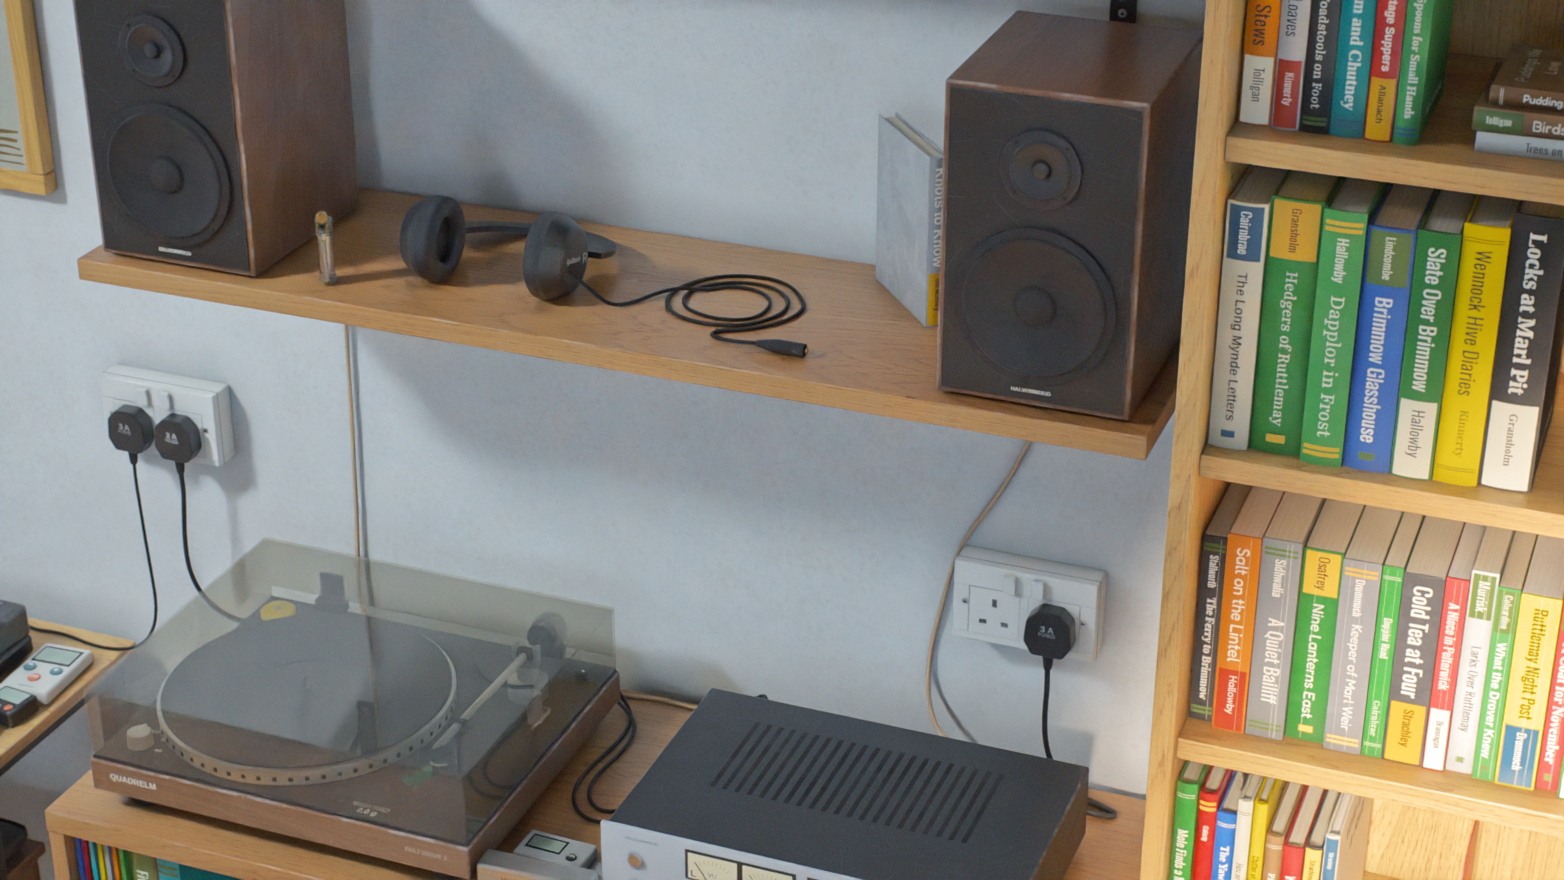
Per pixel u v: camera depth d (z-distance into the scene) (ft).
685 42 8.195
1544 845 8.118
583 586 9.246
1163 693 7.304
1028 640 8.435
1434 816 8.218
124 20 7.870
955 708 8.878
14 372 9.813
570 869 8.097
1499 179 6.383
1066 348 7.161
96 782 8.574
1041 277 7.103
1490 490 6.810
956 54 7.876
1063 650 8.402
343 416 9.322
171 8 7.789
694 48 8.192
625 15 8.233
